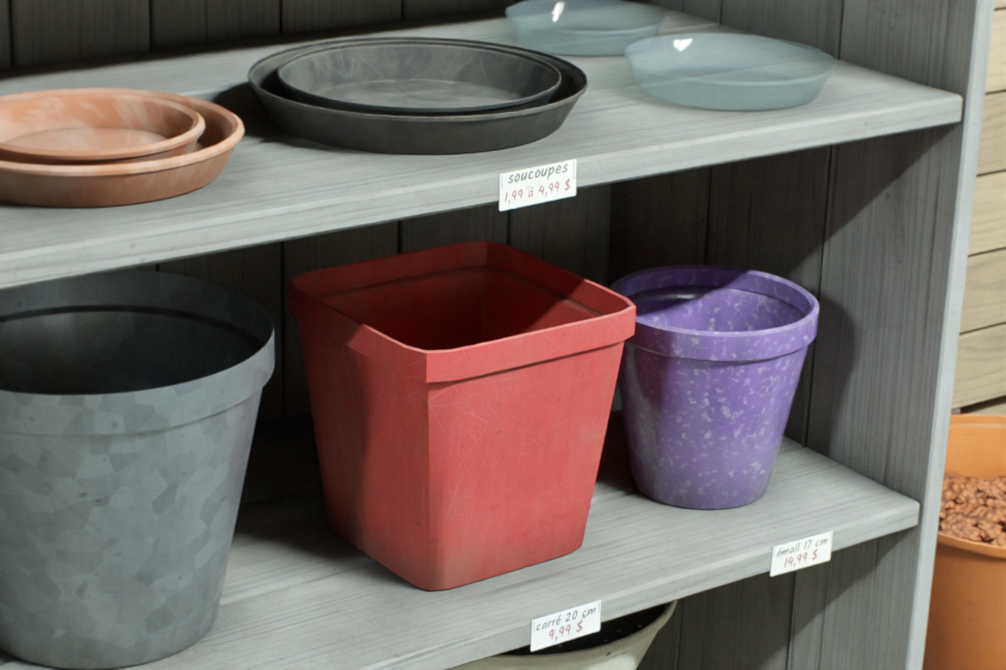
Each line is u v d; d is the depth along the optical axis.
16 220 1.359
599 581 1.694
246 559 1.711
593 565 1.719
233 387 1.480
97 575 1.498
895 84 1.746
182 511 1.501
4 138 1.473
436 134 1.502
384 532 1.687
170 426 1.451
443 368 1.573
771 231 1.935
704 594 2.112
